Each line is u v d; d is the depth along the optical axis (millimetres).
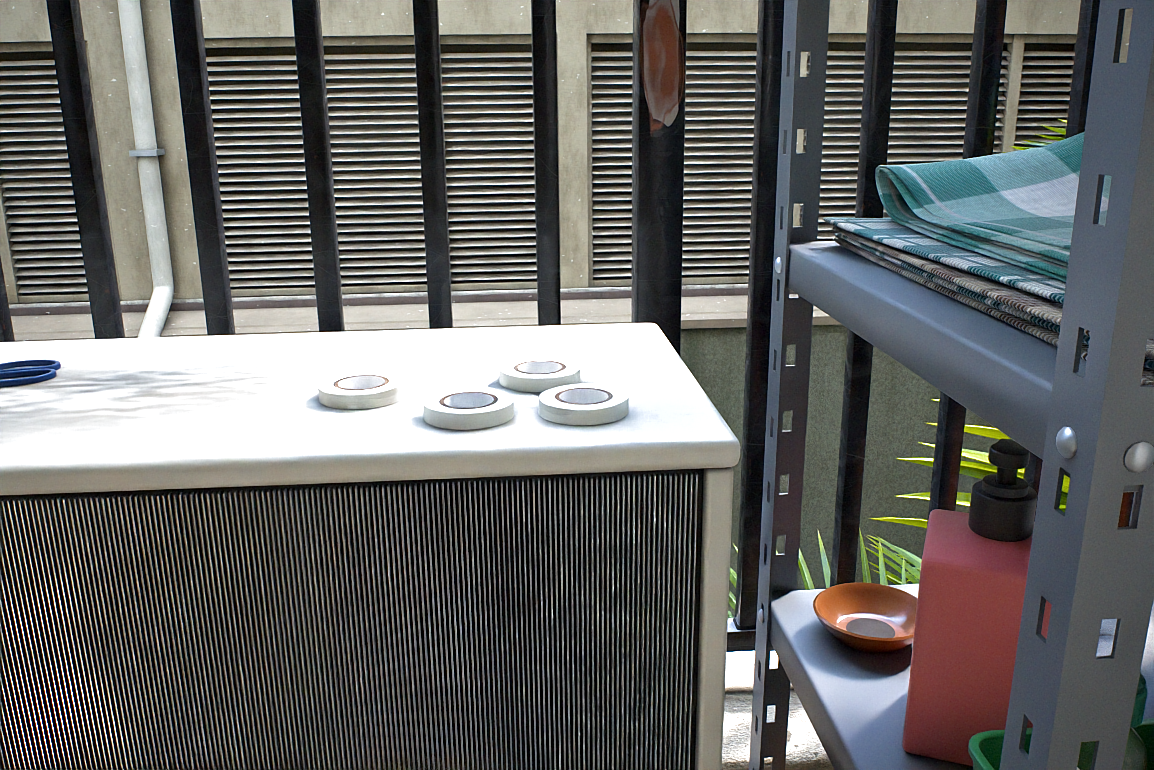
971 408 415
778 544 5008
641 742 536
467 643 513
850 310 556
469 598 502
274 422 515
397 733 524
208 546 483
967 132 880
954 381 430
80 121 805
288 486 481
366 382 568
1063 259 453
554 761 537
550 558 500
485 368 611
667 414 521
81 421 519
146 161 4419
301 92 813
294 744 523
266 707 511
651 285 874
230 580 490
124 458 466
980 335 429
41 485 460
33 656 492
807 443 4862
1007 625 535
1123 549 335
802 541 5014
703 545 503
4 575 482
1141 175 298
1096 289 320
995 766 511
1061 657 347
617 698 526
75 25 787
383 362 627
